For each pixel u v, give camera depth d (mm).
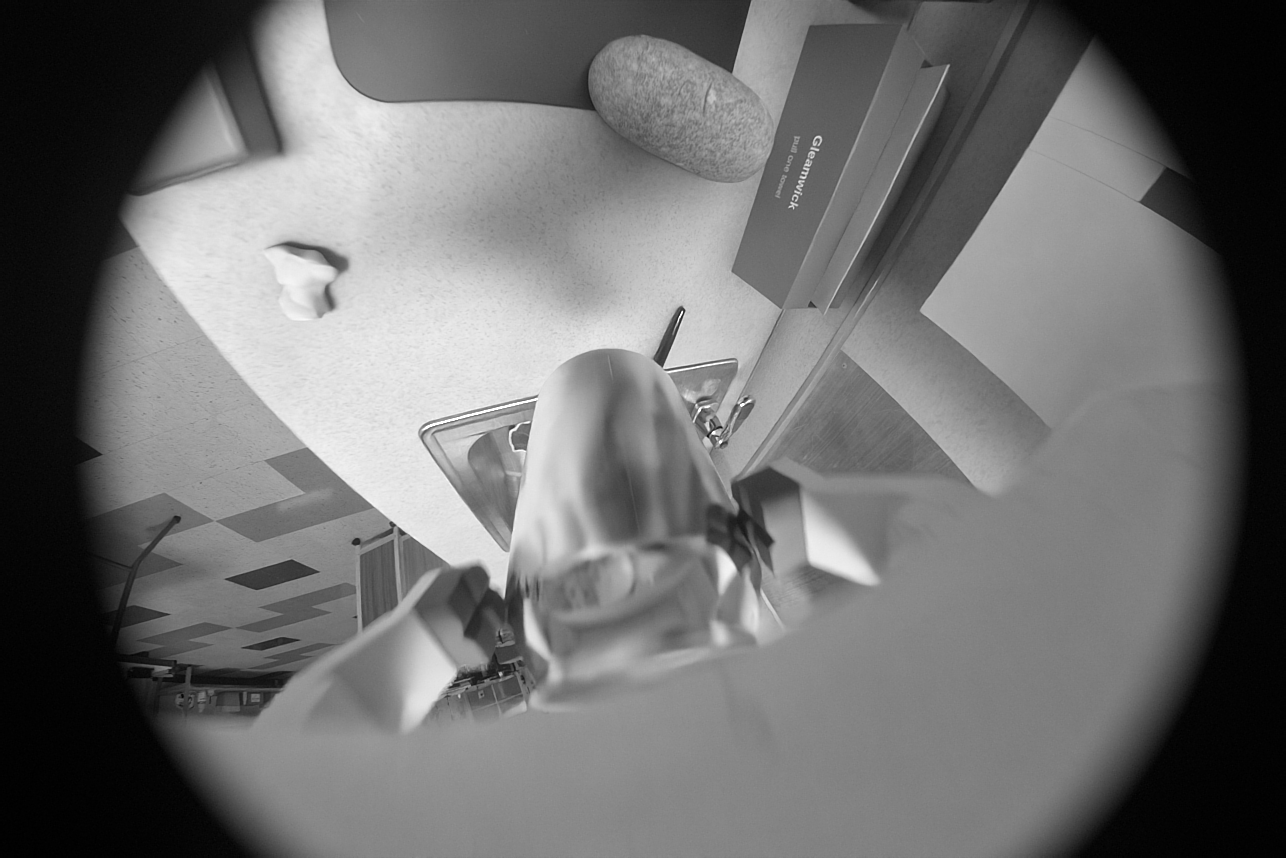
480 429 311
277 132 70
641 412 82
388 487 298
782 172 214
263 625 1504
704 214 245
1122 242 68
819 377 402
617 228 223
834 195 187
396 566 1395
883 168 170
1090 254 84
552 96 128
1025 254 114
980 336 154
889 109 138
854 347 347
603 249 232
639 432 75
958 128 154
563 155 162
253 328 123
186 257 72
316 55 58
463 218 163
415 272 171
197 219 67
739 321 386
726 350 422
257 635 1544
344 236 128
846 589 438
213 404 574
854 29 112
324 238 121
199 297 89
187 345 432
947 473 274
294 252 107
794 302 272
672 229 245
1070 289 99
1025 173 96
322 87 70
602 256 237
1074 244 89
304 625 1836
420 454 292
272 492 930
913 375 289
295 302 120
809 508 53
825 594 483
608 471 63
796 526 55
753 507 58
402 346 203
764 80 162
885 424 334
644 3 101
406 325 193
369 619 1225
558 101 132
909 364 290
